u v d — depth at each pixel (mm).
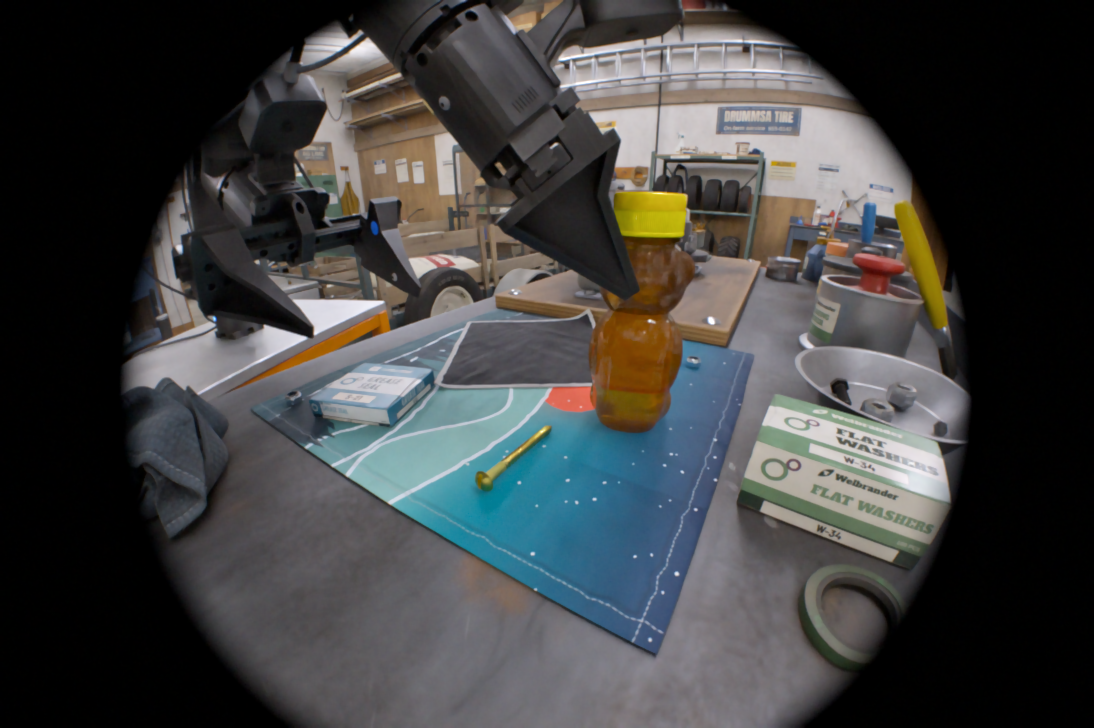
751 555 161
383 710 107
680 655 124
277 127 196
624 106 4174
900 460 153
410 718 105
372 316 633
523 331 435
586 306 473
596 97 4321
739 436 246
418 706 109
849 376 290
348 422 262
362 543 170
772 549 164
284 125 199
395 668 120
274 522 178
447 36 141
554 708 110
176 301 3048
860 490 149
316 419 266
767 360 363
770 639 126
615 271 194
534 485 204
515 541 170
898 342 318
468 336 421
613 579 152
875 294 308
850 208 3440
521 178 141
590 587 149
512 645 129
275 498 194
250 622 129
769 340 416
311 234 242
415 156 6155
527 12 4218
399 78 5206
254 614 132
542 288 569
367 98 6061
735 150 3517
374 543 170
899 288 352
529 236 164
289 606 138
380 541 171
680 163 4170
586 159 137
